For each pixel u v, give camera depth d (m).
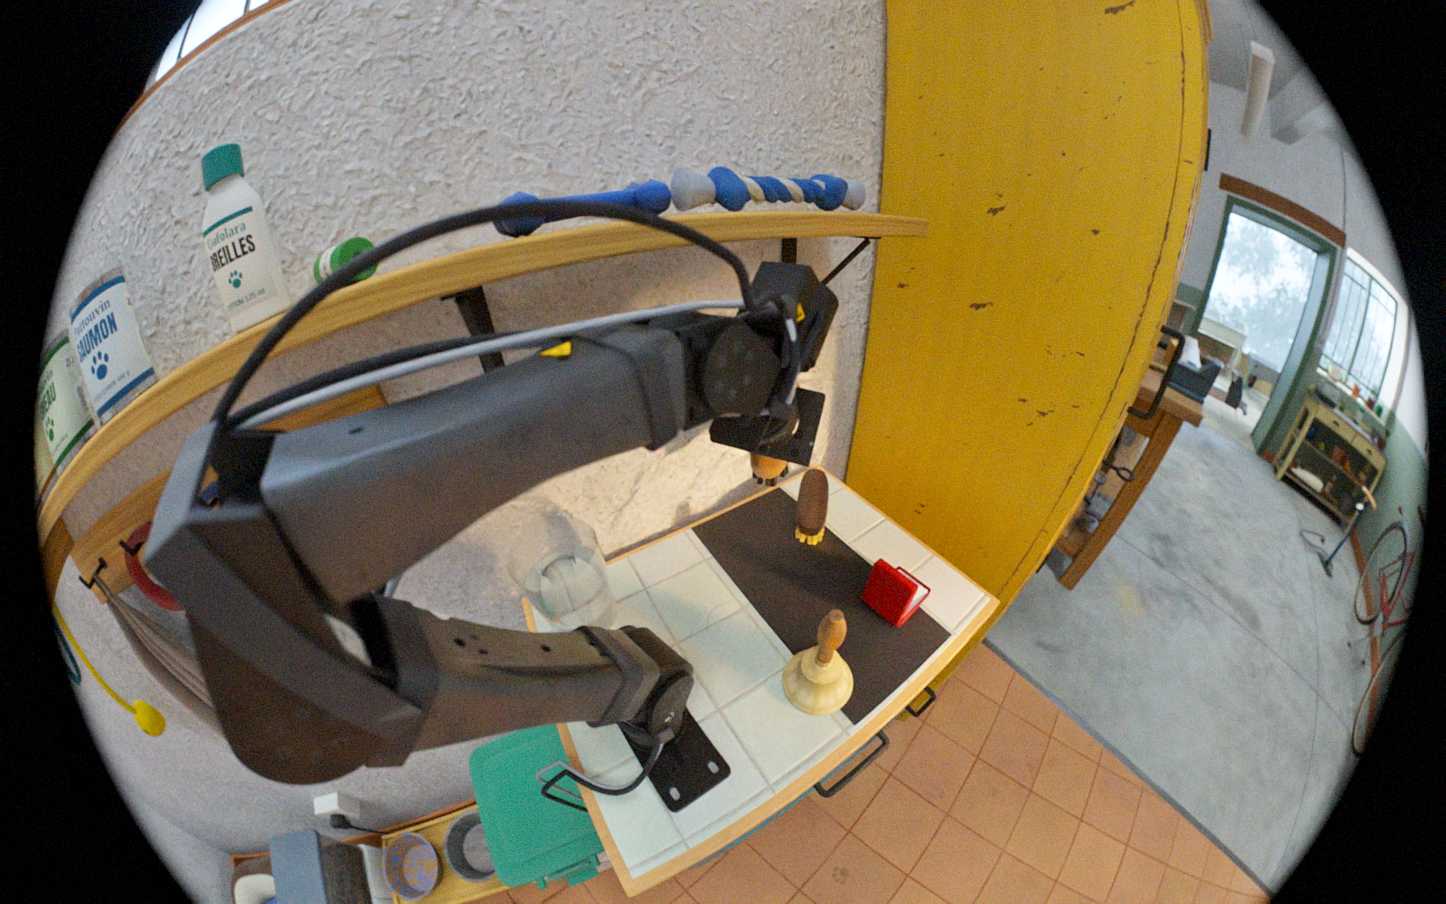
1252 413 2.521
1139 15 0.124
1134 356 0.307
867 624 0.462
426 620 0.155
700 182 0.293
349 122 0.181
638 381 0.164
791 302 0.238
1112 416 0.350
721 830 0.286
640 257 0.400
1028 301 0.397
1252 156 1.044
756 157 0.403
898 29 0.347
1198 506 1.526
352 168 0.204
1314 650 0.566
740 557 0.566
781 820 0.796
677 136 0.347
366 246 0.179
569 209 0.118
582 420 0.148
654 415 0.176
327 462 0.084
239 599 0.058
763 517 0.633
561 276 0.364
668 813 0.295
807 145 0.426
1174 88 0.147
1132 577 1.257
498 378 0.148
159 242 0.101
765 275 0.267
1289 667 0.611
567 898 0.609
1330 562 0.833
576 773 0.311
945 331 0.519
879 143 0.477
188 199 0.109
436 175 0.251
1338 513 0.984
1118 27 0.153
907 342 0.585
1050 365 0.401
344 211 0.218
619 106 0.301
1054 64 0.234
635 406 0.168
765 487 0.723
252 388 0.224
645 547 0.597
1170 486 1.701
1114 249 0.285
